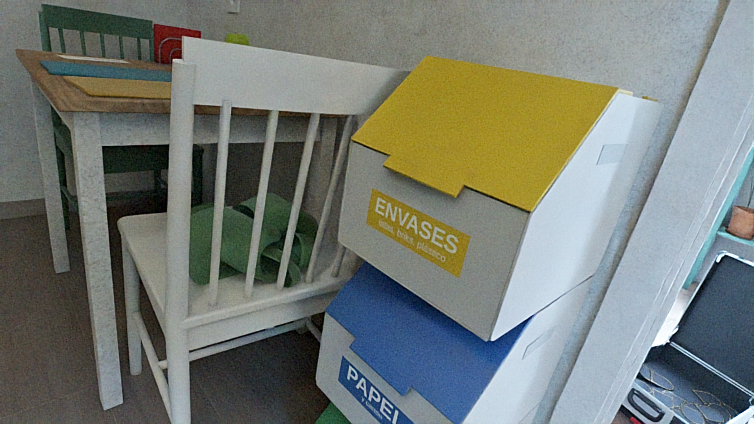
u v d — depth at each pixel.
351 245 0.631
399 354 0.605
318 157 1.136
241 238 0.739
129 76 0.985
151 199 2.097
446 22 0.890
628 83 0.657
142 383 1.064
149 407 1.002
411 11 0.954
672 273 0.648
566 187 0.451
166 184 1.822
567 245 0.536
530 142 0.459
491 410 0.594
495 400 0.587
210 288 0.673
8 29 1.508
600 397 0.746
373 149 0.571
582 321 0.764
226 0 1.599
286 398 1.100
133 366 1.071
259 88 0.534
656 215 0.644
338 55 1.162
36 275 1.399
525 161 0.447
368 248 0.603
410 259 0.545
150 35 1.679
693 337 1.415
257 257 0.749
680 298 2.088
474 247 0.469
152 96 0.794
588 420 0.768
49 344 1.129
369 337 0.640
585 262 0.635
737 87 0.552
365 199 0.594
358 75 0.613
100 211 0.801
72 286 1.379
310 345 1.310
